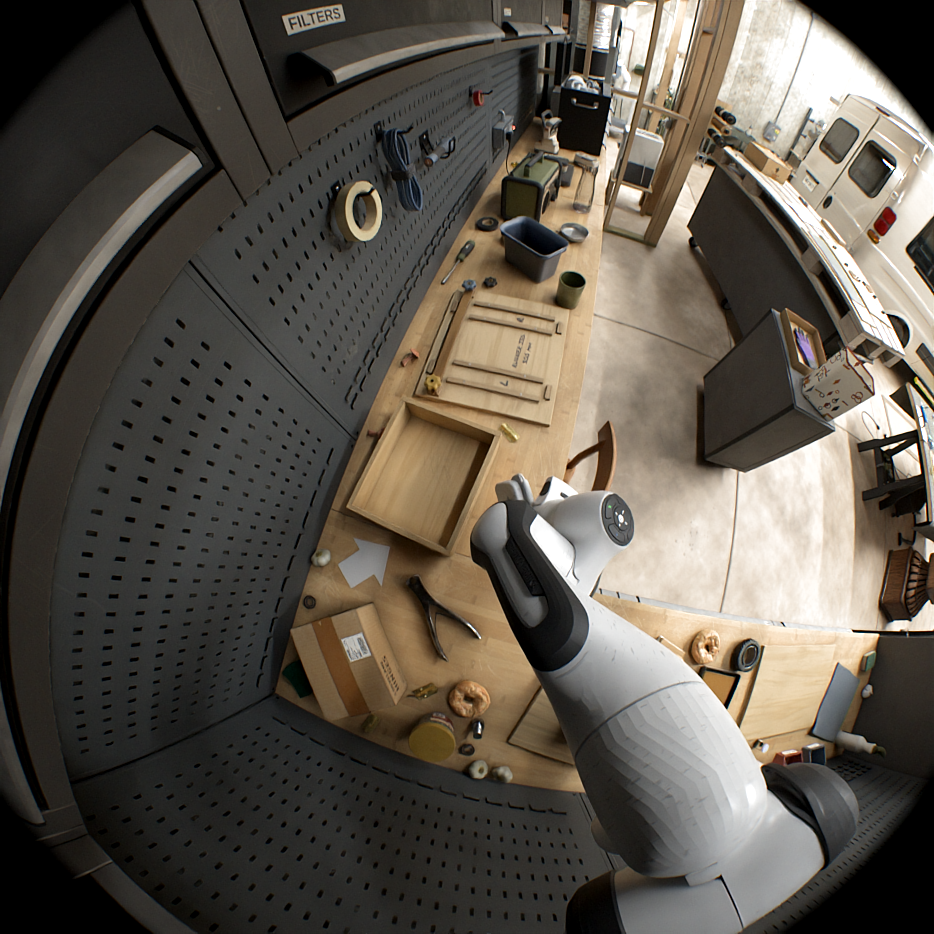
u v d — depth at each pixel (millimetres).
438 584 722
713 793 74
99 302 85
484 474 698
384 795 425
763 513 1576
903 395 1072
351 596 722
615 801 105
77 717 133
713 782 80
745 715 524
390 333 819
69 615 165
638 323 2019
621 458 1748
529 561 286
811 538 1478
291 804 312
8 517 51
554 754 564
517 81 943
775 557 1484
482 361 863
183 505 346
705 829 60
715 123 1030
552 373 842
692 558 1551
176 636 341
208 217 123
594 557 369
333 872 228
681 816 73
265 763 385
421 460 792
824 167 1083
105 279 81
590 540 376
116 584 240
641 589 1532
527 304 917
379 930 110
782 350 981
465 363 853
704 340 1963
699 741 105
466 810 432
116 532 241
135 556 271
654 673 163
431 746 532
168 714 300
